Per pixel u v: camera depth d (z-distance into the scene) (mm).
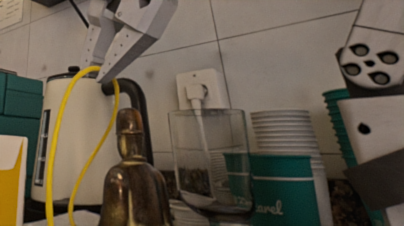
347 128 146
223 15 624
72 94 507
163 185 230
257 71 552
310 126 401
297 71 512
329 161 453
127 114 242
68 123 486
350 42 153
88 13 299
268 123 410
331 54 488
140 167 226
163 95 662
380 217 327
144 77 707
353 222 404
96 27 300
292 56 523
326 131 465
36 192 470
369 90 152
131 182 215
